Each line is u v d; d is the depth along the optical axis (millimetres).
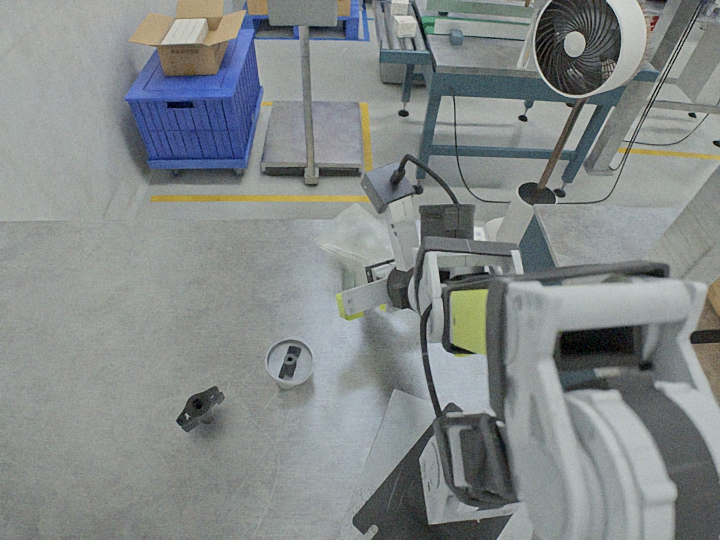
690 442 137
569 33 983
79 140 1351
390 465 465
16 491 430
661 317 170
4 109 998
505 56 1469
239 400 516
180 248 659
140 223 688
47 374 519
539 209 753
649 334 186
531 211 1469
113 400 505
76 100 1321
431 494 358
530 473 171
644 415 147
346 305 473
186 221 695
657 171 2088
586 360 186
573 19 961
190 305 596
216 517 434
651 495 126
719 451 135
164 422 493
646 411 149
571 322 165
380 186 436
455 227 389
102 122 1492
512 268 351
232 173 1901
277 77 2447
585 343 228
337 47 2723
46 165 1185
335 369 548
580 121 2329
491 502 292
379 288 489
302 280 633
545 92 1483
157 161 1711
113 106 1565
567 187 1958
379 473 460
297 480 463
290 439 491
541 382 165
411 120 2227
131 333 564
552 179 1988
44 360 530
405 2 1600
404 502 434
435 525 397
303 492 455
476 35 1525
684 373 172
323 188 1865
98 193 1482
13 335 549
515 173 1999
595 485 142
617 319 167
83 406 497
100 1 1416
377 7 1685
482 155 1731
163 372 532
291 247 671
